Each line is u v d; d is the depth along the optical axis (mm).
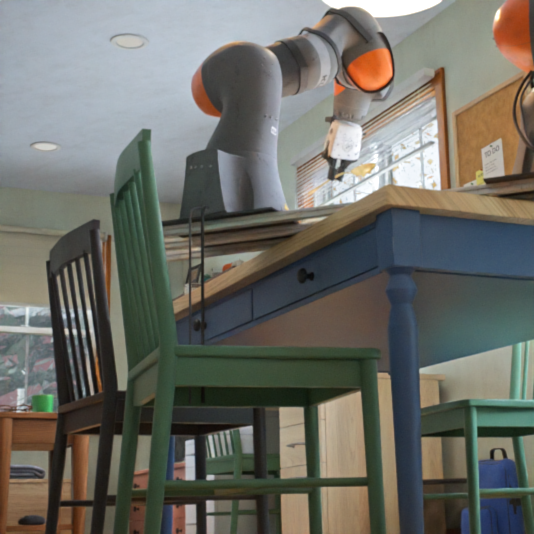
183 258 2798
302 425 4865
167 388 2147
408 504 2132
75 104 6394
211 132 6910
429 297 2573
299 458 4864
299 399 2616
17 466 7104
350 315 2760
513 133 4752
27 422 4269
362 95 3372
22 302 7680
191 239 2673
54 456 3091
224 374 2196
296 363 2247
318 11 5340
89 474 7654
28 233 7812
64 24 5391
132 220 2405
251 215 2506
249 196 2569
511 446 4605
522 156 2367
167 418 2136
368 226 2374
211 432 3229
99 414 2865
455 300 2617
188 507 6261
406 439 2158
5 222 7793
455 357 3509
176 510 6636
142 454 7843
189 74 6026
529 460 4493
